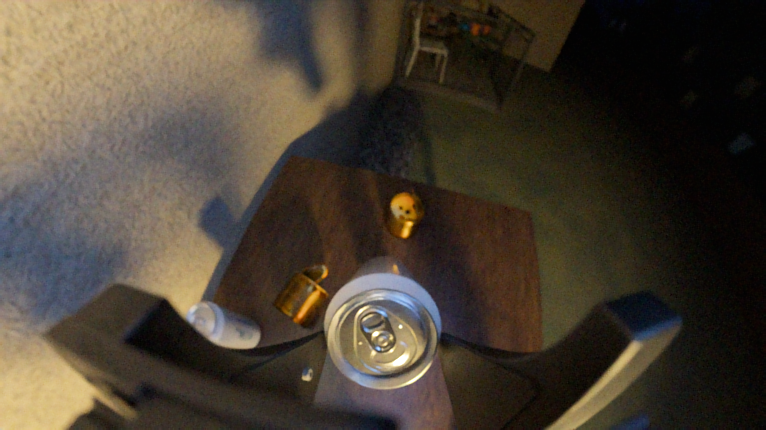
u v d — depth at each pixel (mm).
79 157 136
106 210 186
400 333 108
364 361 105
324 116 945
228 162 450
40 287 98
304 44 585
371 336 106
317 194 586
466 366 81
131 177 220
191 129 318
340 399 343
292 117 683
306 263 483
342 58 914
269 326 397
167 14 180
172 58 224
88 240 162
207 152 376
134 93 187
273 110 566
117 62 146
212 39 281
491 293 494
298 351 81
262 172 606
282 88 570
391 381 103
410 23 2609
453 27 3976
